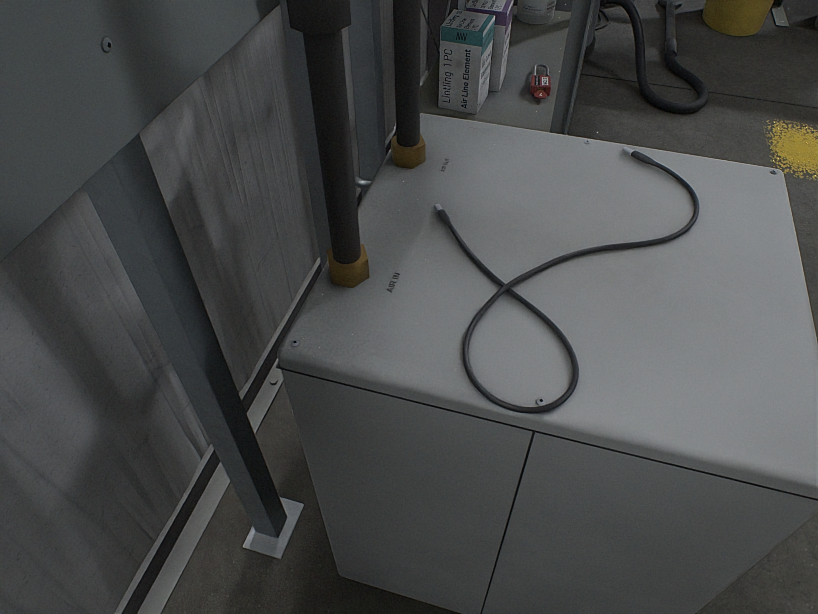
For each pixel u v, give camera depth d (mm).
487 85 1120
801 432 465
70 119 393
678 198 661
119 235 530
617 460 489
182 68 494
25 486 673
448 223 623
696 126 1900
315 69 419
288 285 1291
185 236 883
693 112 1957
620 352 519
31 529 696
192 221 893
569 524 595
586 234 622
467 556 733
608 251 604
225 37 543
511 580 750
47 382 672
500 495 592
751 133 1874
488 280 578
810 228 1570
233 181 976
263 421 1190
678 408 481
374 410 542
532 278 579
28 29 348
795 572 988
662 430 468
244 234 1051
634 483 507
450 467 579
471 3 1069
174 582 983
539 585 735
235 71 908
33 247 615
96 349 740
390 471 623
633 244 604
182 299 599
